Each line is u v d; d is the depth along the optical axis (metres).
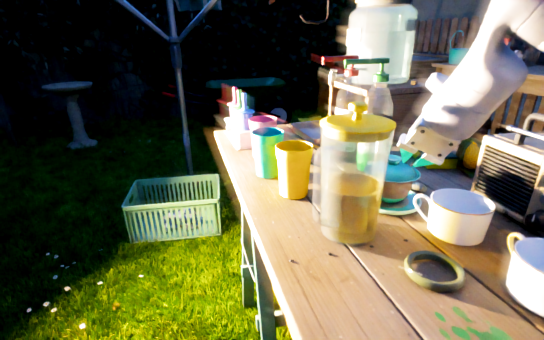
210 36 4.356
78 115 3.320
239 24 4.243
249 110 0.948
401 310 0.398
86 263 1.684
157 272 1.629
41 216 2.143
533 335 0.360
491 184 0.601
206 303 1.414
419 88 0.930
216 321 1.318
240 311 1.371
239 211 2.163
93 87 4.218
